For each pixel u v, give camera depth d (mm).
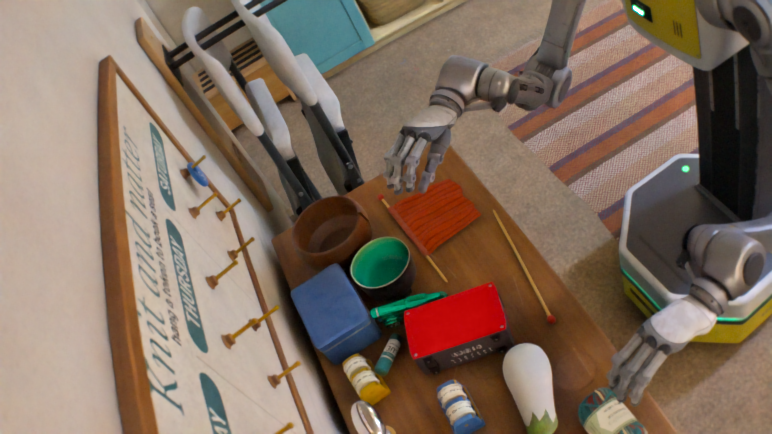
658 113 2307
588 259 2057
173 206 909
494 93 1148
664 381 1701
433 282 1253
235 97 1394
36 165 582
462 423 998
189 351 664
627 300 1910
